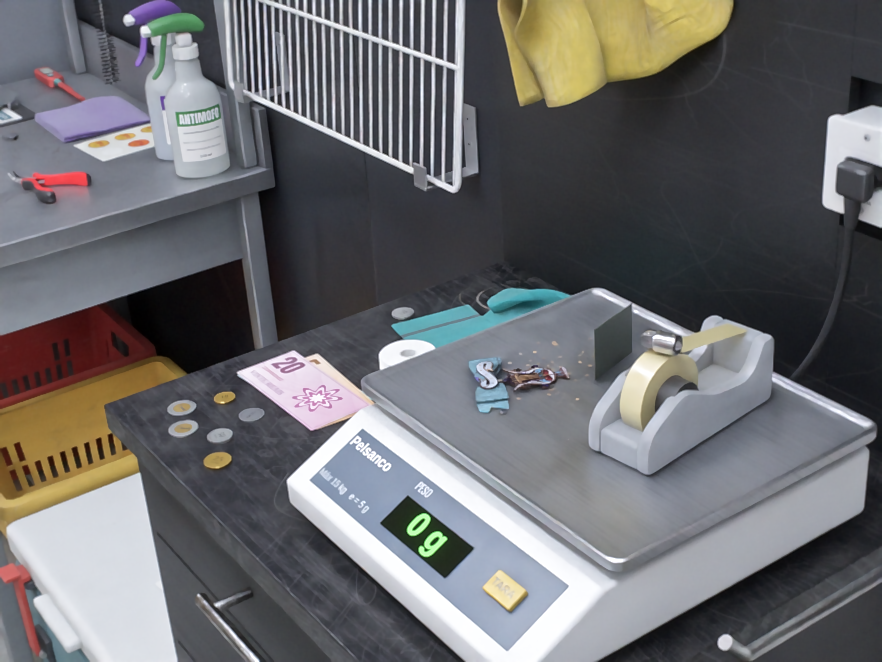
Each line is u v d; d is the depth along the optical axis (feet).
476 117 4.931
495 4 4.517
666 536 2.912
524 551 3.044
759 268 3.865
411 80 4.928
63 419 7.578
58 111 7.360
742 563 3.151
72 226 5.994
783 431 3.276
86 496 6.255
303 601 3.286
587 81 3.641
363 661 3.080
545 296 4.512
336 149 5.927
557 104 3.690
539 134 4.542
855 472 3.297
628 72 3.812
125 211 6.116
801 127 3.566
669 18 3.715
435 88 5.105
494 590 2.988
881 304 3.528
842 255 3.587
